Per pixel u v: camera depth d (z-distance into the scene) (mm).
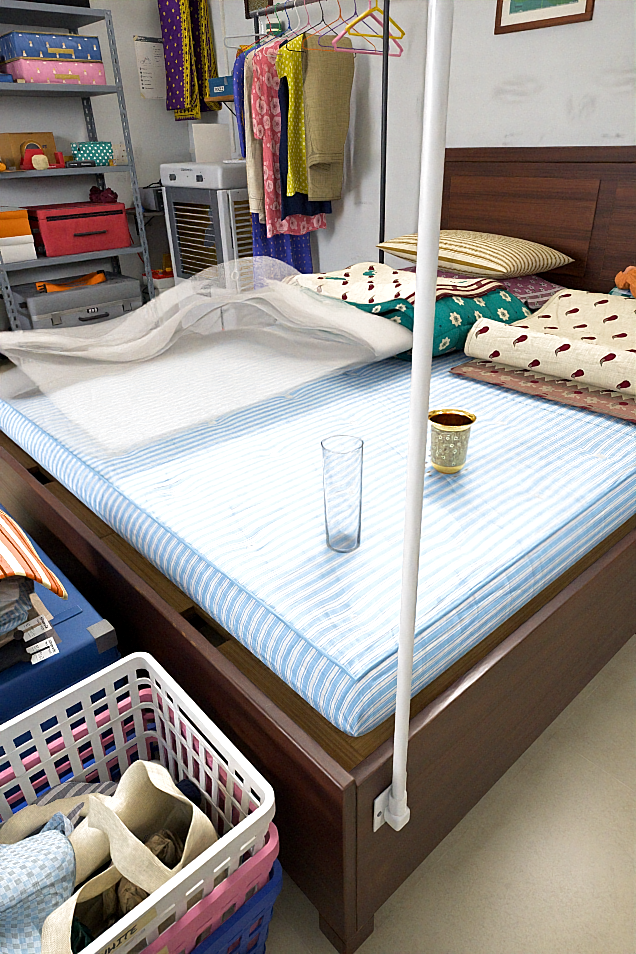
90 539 1163
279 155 2745
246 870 710
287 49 2420
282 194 2801
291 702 865
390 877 899
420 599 877
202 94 3451
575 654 1136
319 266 3349
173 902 632
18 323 3114
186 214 3476
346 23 2445
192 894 663
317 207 2988
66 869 692
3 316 3467
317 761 737
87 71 2977
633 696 1306
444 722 832
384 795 775
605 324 1782
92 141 3182
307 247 3230
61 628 1039
